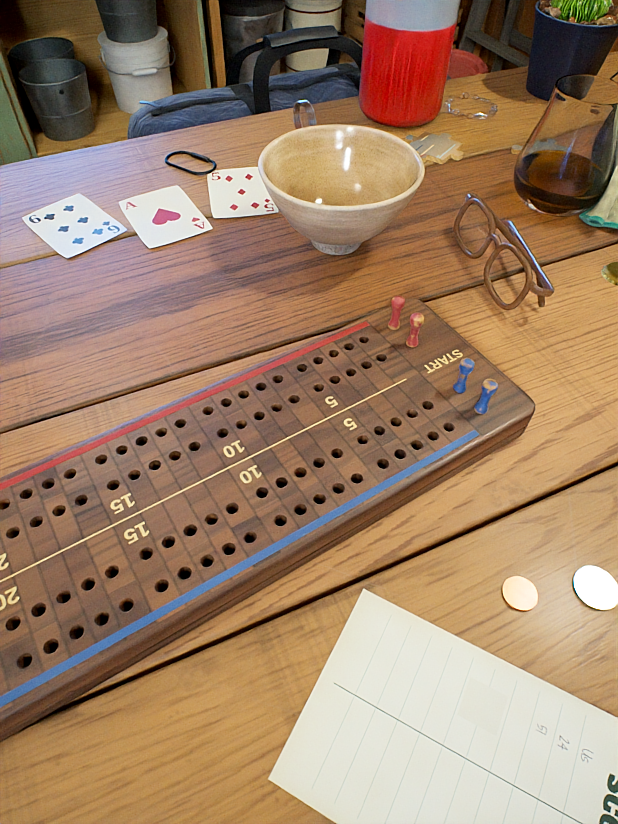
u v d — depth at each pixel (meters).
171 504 0.306
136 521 0.300
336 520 0.301
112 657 0.257
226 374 0.398
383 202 0.405
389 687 0.271
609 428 0.370
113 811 0.239
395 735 0.258
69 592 0.276
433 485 0.336
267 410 0.347
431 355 0.378
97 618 0.270
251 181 0.559
